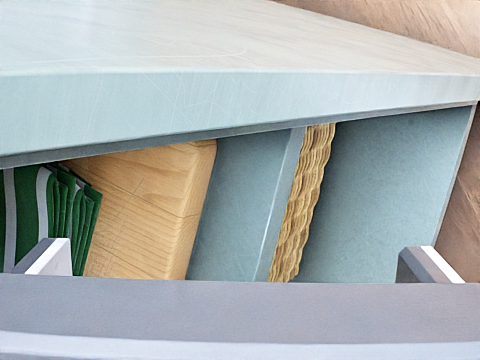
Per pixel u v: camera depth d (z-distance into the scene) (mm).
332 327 111
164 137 266
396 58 437
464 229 856
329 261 773
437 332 109
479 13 810
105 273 437
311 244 782
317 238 777
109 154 422
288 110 260
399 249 728
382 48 503
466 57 749
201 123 215
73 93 165
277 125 338
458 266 865
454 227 862
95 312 113
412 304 118
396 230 727
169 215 404
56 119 163
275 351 105
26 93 152
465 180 847
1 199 443
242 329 110
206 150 396
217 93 217
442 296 121
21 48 175
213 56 237
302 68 261
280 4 917
